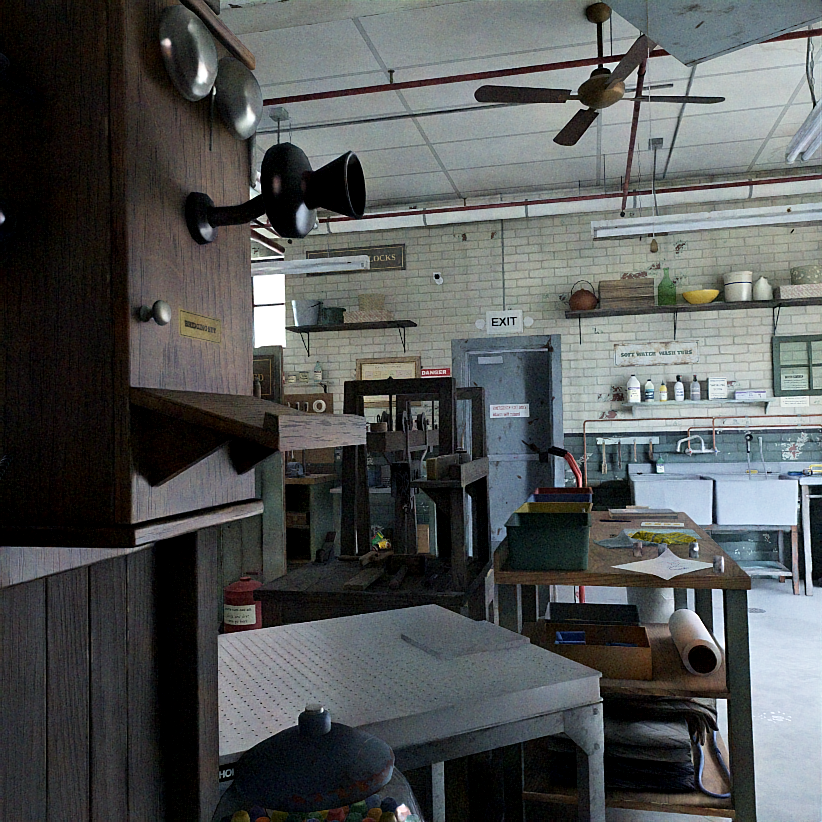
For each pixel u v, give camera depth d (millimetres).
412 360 7079
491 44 4232
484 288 6978
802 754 3041
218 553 5301
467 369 7153
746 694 2250
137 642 767
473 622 2009
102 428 538
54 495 545
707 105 5121
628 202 6463
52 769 646
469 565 2964
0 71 507
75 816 672
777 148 5968
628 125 5428
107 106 544
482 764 3006
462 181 6572
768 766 2941
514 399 7093
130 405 535
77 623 681
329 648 1847
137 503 540
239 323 703
